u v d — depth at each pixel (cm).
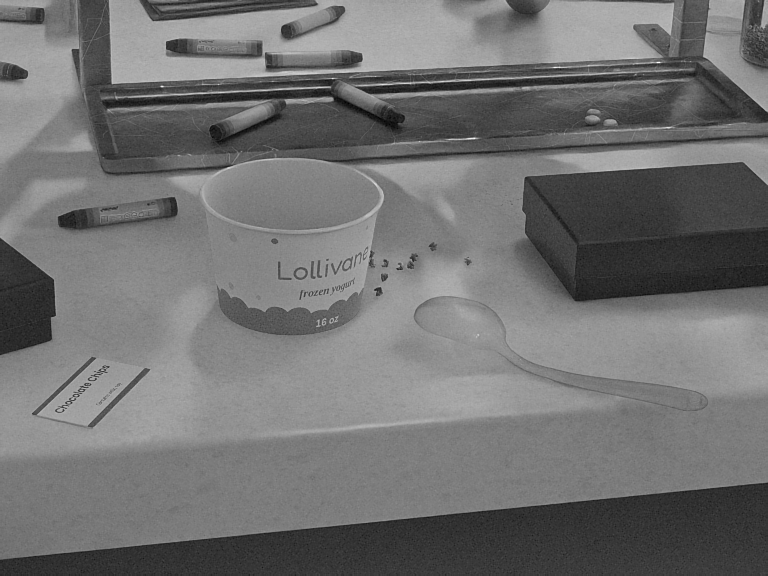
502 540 130.1
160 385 113.5
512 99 157.8
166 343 118.2
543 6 177.5
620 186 131.2
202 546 124.7
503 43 171.5
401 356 117.7
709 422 115.9
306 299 118.4
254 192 125.4
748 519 134.2
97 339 118.4
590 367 117.3
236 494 110.4
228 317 121.5
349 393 113.4
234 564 125.9
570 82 162.0
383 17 177.0
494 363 117.3
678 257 125.1
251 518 111.4
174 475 108.9
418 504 113.7
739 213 127.7
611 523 131.6
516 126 152.4
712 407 115.4
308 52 163.6
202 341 118.6
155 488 109.0
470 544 129.6
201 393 112.8
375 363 116.8
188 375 114.7
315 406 111.8
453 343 119.5
